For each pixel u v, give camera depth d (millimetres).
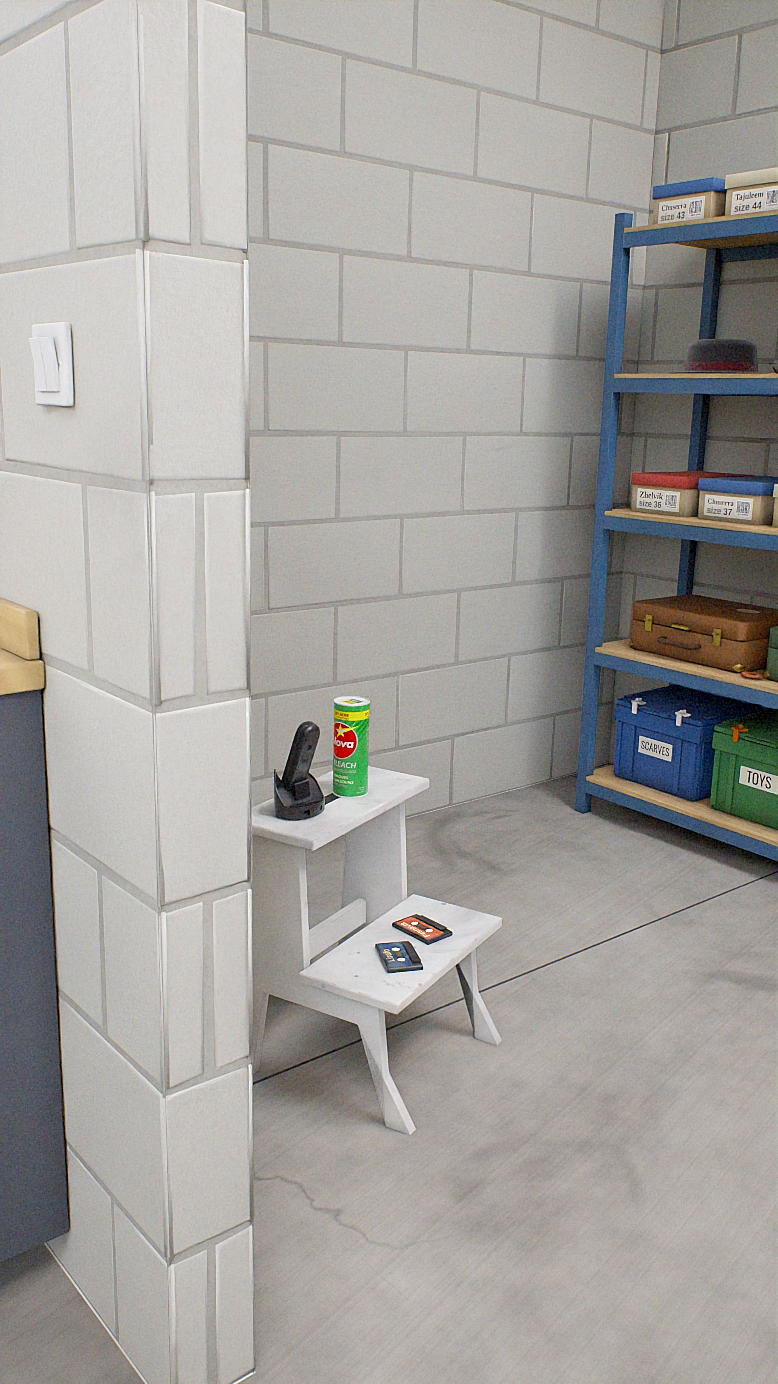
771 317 3325
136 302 1107
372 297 3009
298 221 2826
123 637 1228
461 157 3096
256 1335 1546
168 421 1138
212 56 1089
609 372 3237
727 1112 2061
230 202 1131
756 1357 1530
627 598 3873
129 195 1088
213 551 1200
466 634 3474
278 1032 2284
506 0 3085
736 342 3128
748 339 3392
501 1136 1978
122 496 1185
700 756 3282
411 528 3253
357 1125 1998
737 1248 1728
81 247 1181
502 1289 1637
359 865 2344
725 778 3211
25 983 1478
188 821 1249
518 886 3002
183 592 1189
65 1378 1471
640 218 3575
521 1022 2343
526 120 3211
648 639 3357
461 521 3367
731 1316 1598
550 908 2876
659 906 2903
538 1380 1486
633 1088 2126
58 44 1158
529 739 3749
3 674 1365
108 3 1071
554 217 3351
